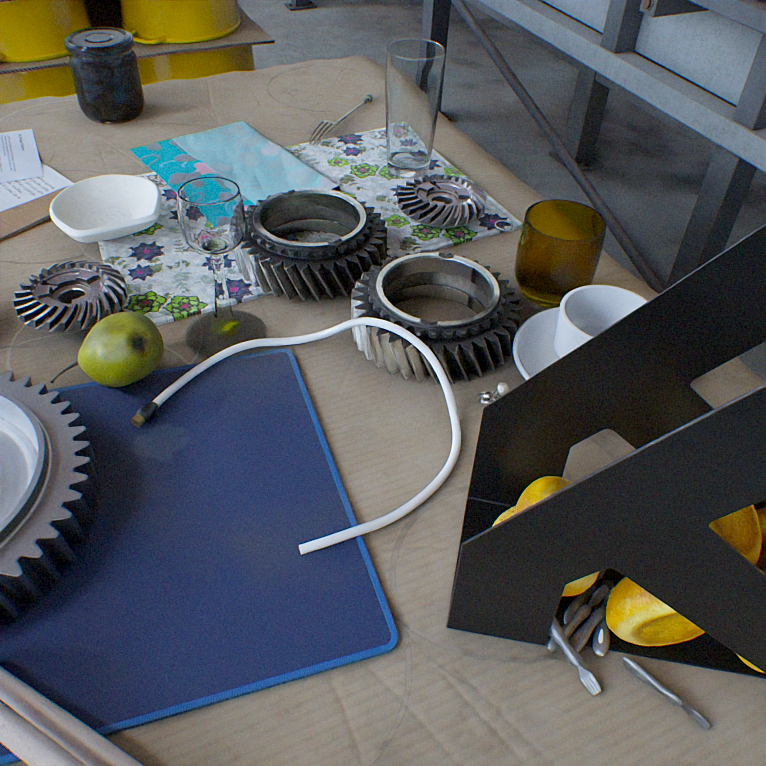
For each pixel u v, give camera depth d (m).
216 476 0.580
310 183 0.905
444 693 0.466
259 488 0.573
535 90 3.114
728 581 0.408
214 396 0.643
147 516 0.550
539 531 0.410
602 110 2.521
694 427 0.340
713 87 1.705
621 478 0.371
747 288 0.409
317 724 0.449
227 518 0.552
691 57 1.738
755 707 0.467
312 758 0.435
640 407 0.480
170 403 0.635
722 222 1.727
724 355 0.440
